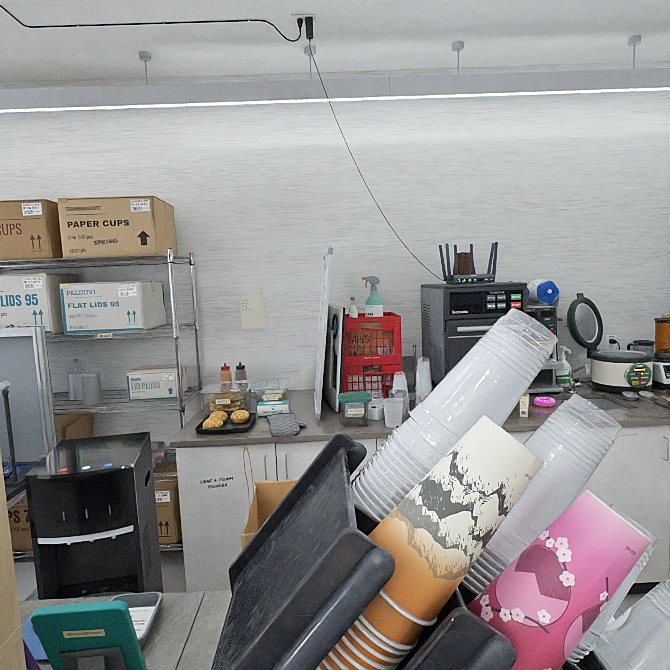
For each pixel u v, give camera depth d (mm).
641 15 2439
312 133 2990
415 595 394
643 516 2319
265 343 3123
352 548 367
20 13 2203
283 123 2980
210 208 3025
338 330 2545
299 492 604
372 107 2982
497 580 451
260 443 2217
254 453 2242
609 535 408
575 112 3012
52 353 3099
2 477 566
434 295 2692
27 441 2496
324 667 403
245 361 3133
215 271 3067
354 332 2687
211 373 3136
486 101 2993
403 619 397
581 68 2985
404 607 394
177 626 1008
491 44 2684
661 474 2298
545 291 2812
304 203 3034
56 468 1540
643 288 3141
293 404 2784
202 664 904
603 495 2303
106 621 747
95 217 2584
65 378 3118
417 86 2647
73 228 2583
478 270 3104
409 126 2999
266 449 2242
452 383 527
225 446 2236
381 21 2397
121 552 1710
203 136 2977
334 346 2632
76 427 2851
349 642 399
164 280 3066
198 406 3158
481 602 445
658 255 3120
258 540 609
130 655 790
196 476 2248
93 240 2596
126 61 2711
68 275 2885
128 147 2974
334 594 368
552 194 3063
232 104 2682
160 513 2754
